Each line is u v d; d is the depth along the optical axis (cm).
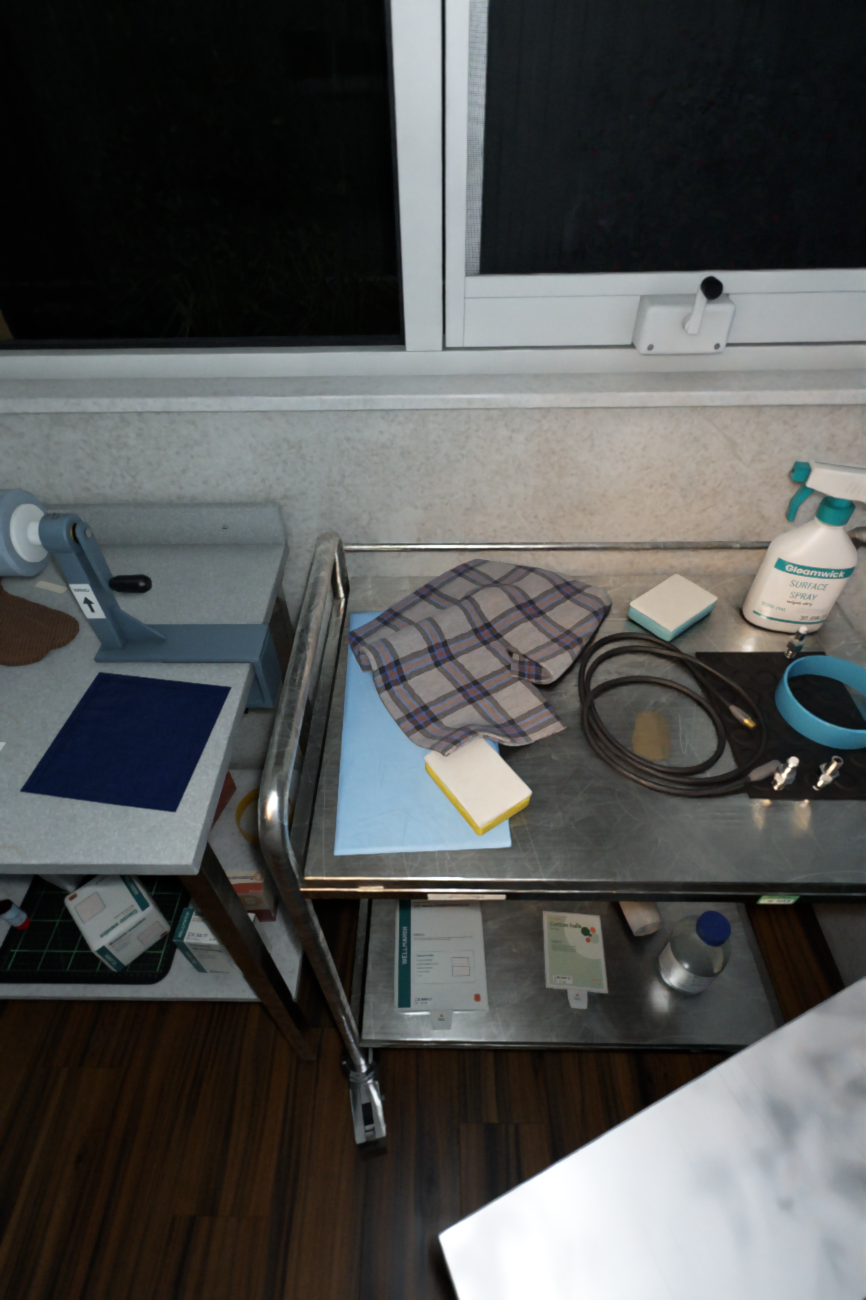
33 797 62.4
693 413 78.4
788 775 60.9
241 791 128.7
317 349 78.6
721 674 73.4
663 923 106.1
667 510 88.3
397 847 60.0
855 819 61.3
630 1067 119.9
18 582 86.2
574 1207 42.2
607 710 71.3
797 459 82.5
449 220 68.2
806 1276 39.8
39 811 61.3
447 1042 98.3
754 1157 43.9
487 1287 39.7
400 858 59.3
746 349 76.7
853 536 80.0
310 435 81.2
